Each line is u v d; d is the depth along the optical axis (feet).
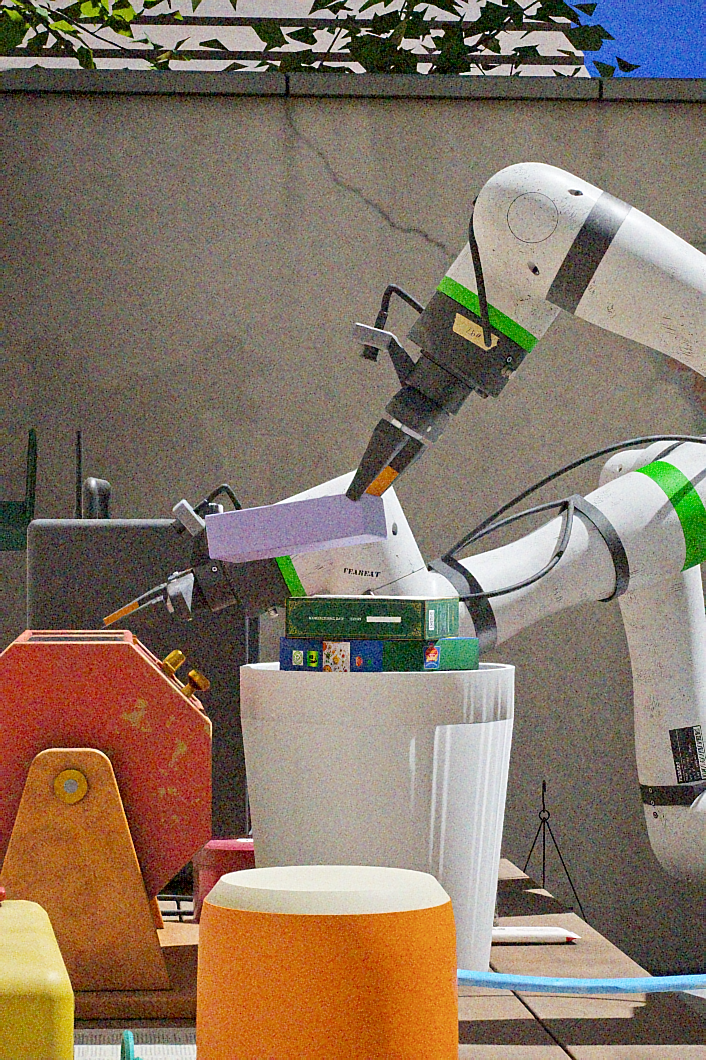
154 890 7.661
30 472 13.530
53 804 7.533
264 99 17.465
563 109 17.633
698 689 10.559
